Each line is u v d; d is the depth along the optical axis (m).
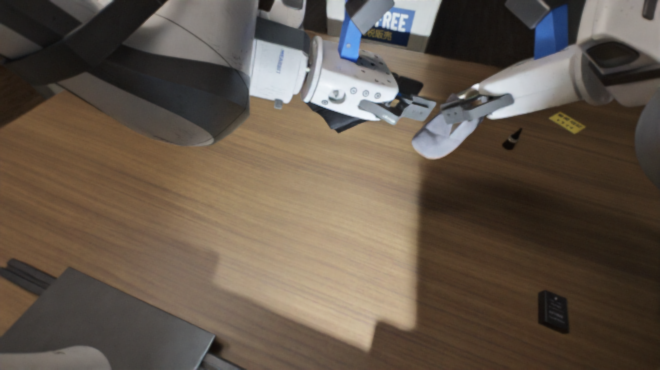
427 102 0.355
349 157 0.658
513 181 0.622
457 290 0.475
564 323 0.428
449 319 0.448
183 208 0.566
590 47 0.209
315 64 0.293
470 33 2.561
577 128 0.731
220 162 0.643
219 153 0.660
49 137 0.683
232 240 0.525
